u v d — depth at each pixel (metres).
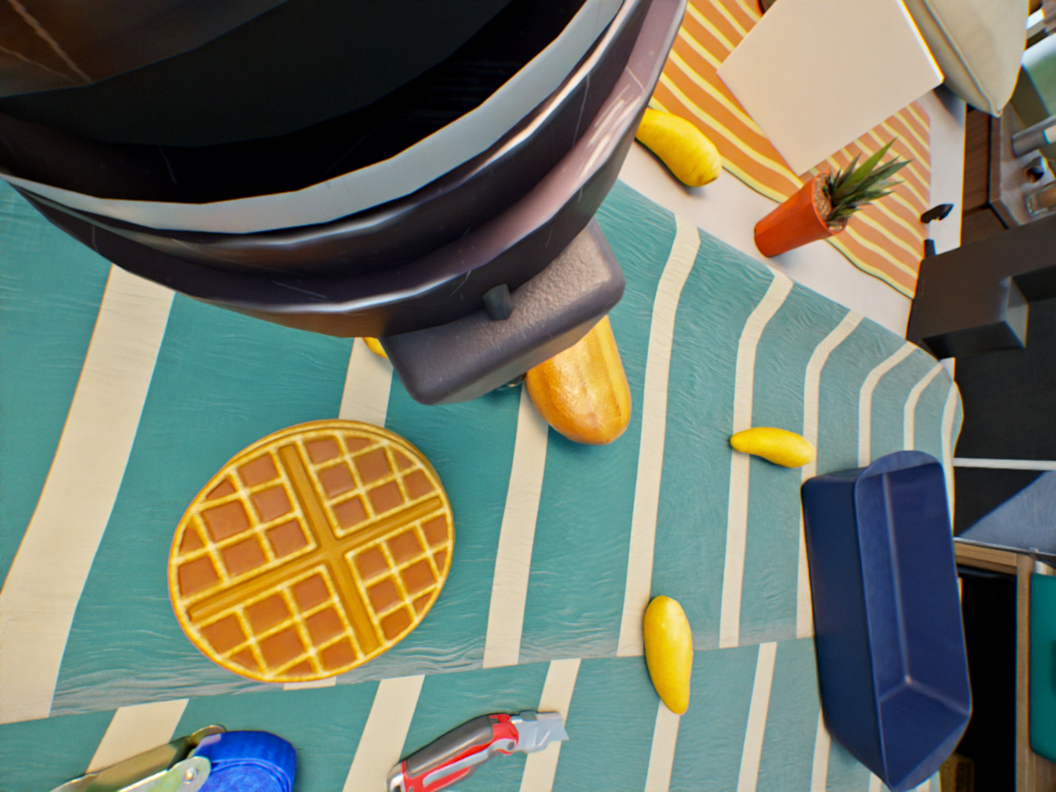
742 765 0.414
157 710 0.219
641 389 0.389
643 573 0.373
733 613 0.422
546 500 0.334
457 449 0.303
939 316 0.622
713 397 0.434
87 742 0.206
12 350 0.204
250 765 0.215
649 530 0.381
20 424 0.203
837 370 0.536
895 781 0.418
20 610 0.198
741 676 0.424
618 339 0.381
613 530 0.362
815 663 0.482
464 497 0.303
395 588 0.243
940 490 0.519
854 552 0.423
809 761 0.462
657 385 0.399
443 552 0.257
